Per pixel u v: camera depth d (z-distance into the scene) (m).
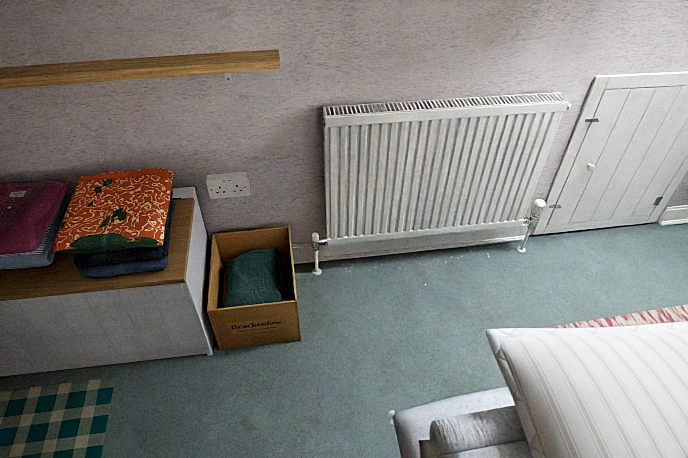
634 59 1.581
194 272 1.526
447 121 1.552
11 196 1.401
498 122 1.576
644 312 1.839
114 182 1.443
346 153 1.582
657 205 2.109
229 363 1.670
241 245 1.859
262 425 1.510
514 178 1.769
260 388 1.603
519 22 1.433
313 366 1.665
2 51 1.269
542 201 1.884
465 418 0.689
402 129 1.540
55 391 1.580
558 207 2.008
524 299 1.886
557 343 0.702
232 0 1.271
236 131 1.556
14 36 1.247
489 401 0.843
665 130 1.809
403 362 1.679
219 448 1.456
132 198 1.387
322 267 2.002
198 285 1.570
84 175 1.585
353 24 1.366
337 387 1.608
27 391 1.579
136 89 1.405
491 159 1.685
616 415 0.590
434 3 1.356
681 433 0.566
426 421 0.836
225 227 1.845
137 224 1.303
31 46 1.272
